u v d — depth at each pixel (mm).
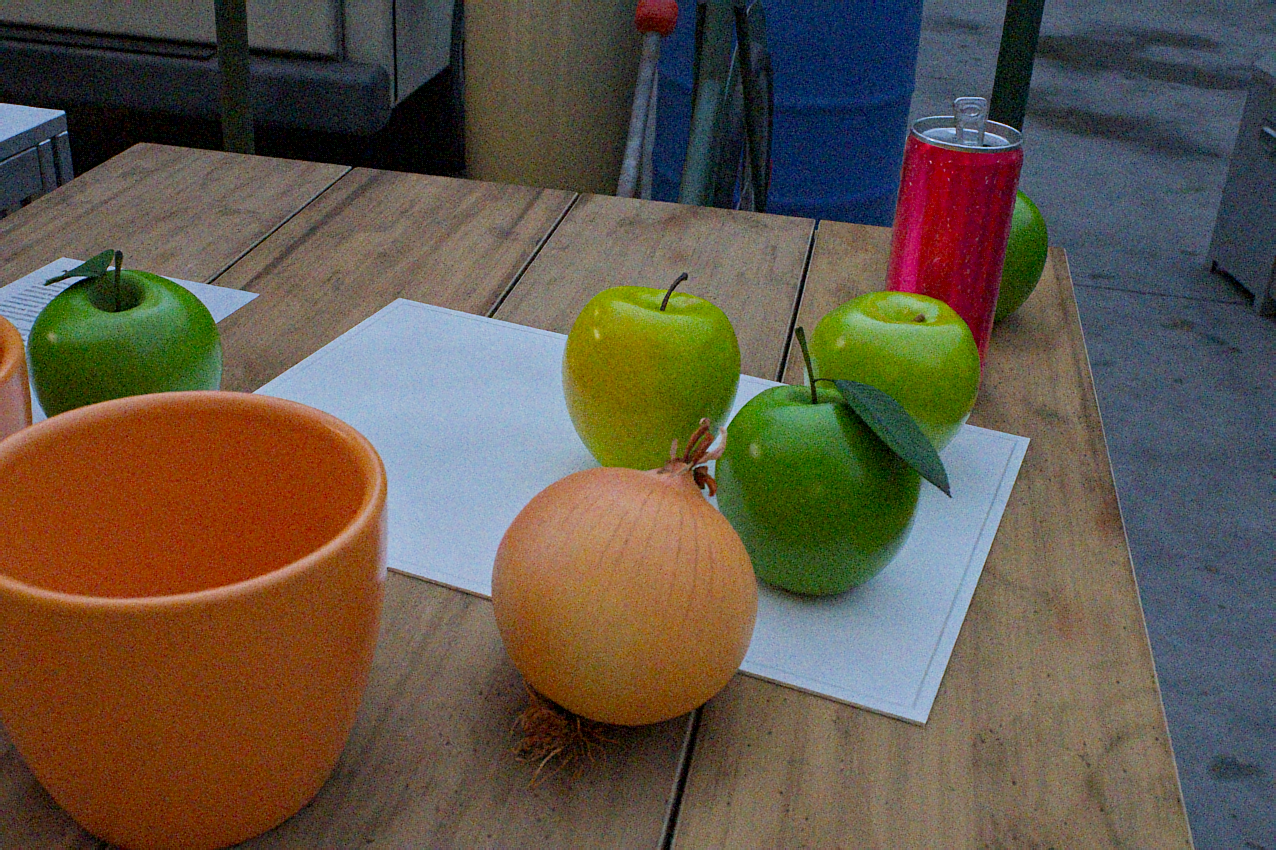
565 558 432
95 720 368
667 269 840
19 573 425
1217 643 1884
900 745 472
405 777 446
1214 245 3109
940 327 598
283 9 2619
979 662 515
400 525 573
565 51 2599
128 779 381
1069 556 582
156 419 449
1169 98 4492
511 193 947
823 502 506
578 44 2597
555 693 446
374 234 866
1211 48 5188
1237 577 2030
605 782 449
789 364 732
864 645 518
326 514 452
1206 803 1607
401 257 835
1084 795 455
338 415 653
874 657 511
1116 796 456
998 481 631
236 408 451
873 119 2463
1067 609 548
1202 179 3737
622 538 431
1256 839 1560
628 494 443
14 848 411
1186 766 1661
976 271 658
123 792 385
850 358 595
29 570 430
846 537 511
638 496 443
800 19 2345
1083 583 565
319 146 3584
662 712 445
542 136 2672
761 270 847
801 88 2393
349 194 928
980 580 563
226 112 1031
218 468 460
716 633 436
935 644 520
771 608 535
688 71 2471
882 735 476
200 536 468
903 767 463
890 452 514
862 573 525
